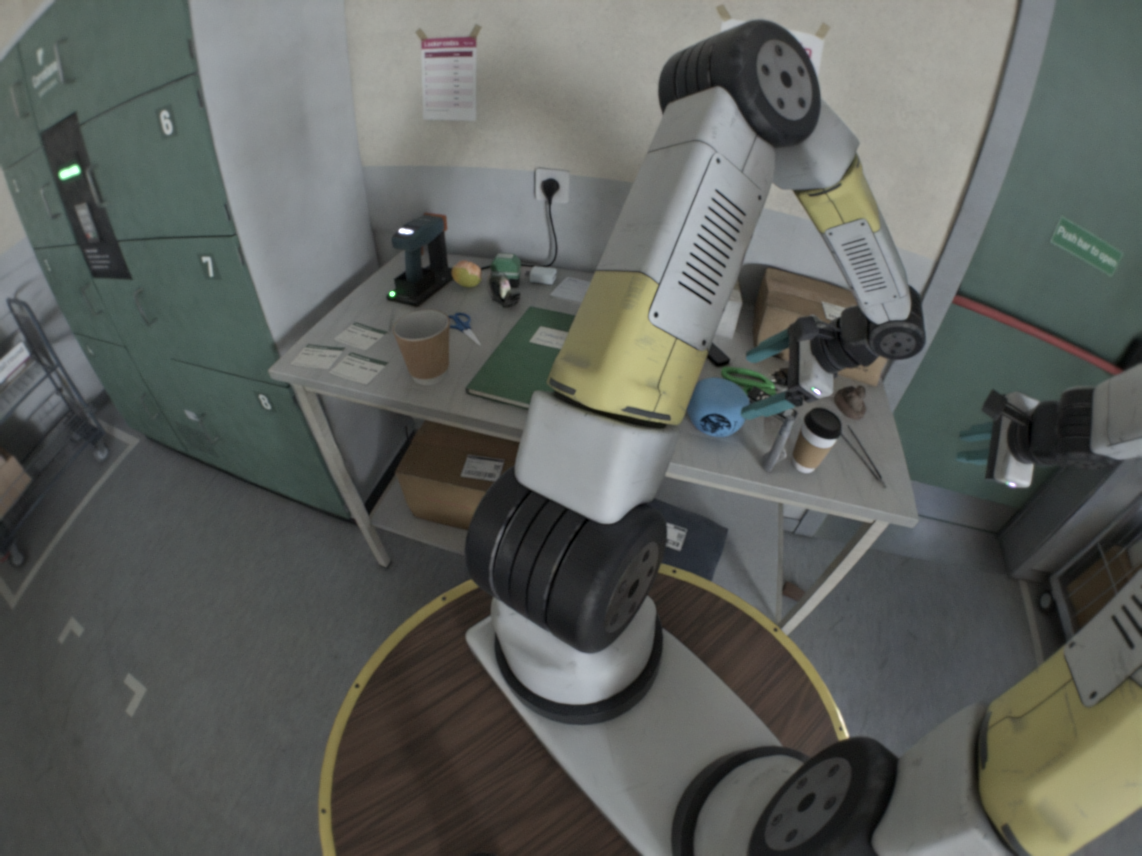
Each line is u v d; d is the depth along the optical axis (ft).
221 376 3.782
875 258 1.354
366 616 4.600
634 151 3.205
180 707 3.535
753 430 2.751
